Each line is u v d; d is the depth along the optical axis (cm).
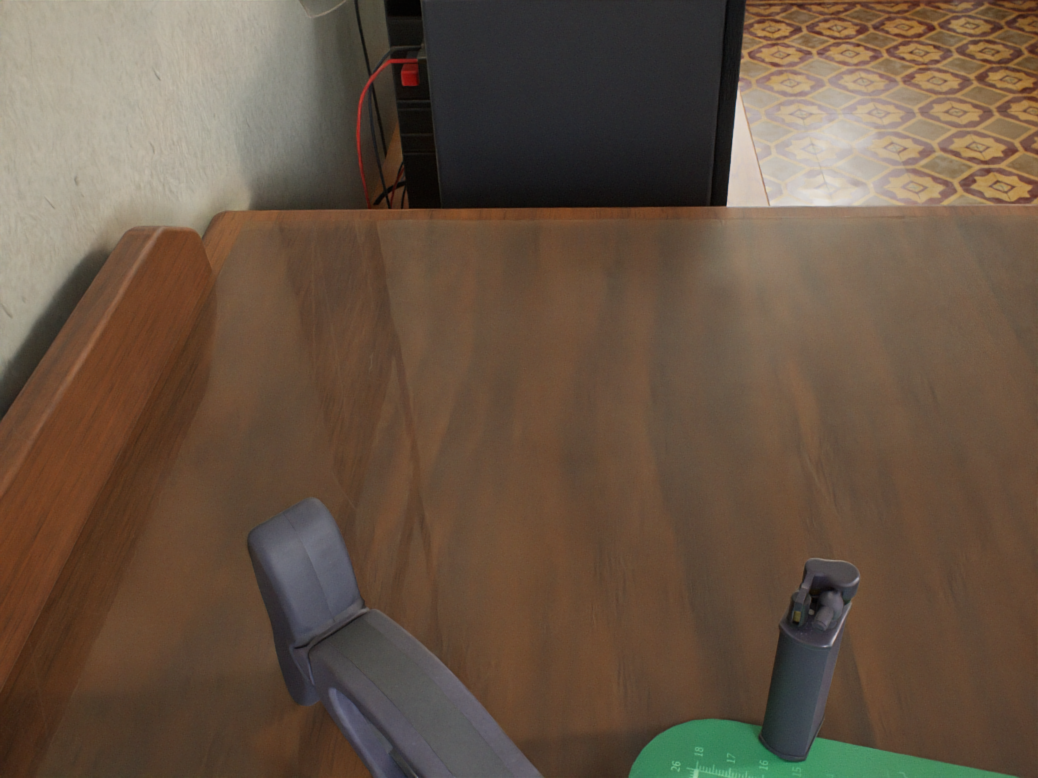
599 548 41.0
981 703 35.1
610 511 42.5
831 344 50.5
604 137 70.4
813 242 57.5
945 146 257.7
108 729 35.5
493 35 66.3
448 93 68.9
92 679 37.1
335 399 48.6
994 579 39.1
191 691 36.5
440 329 52.5
